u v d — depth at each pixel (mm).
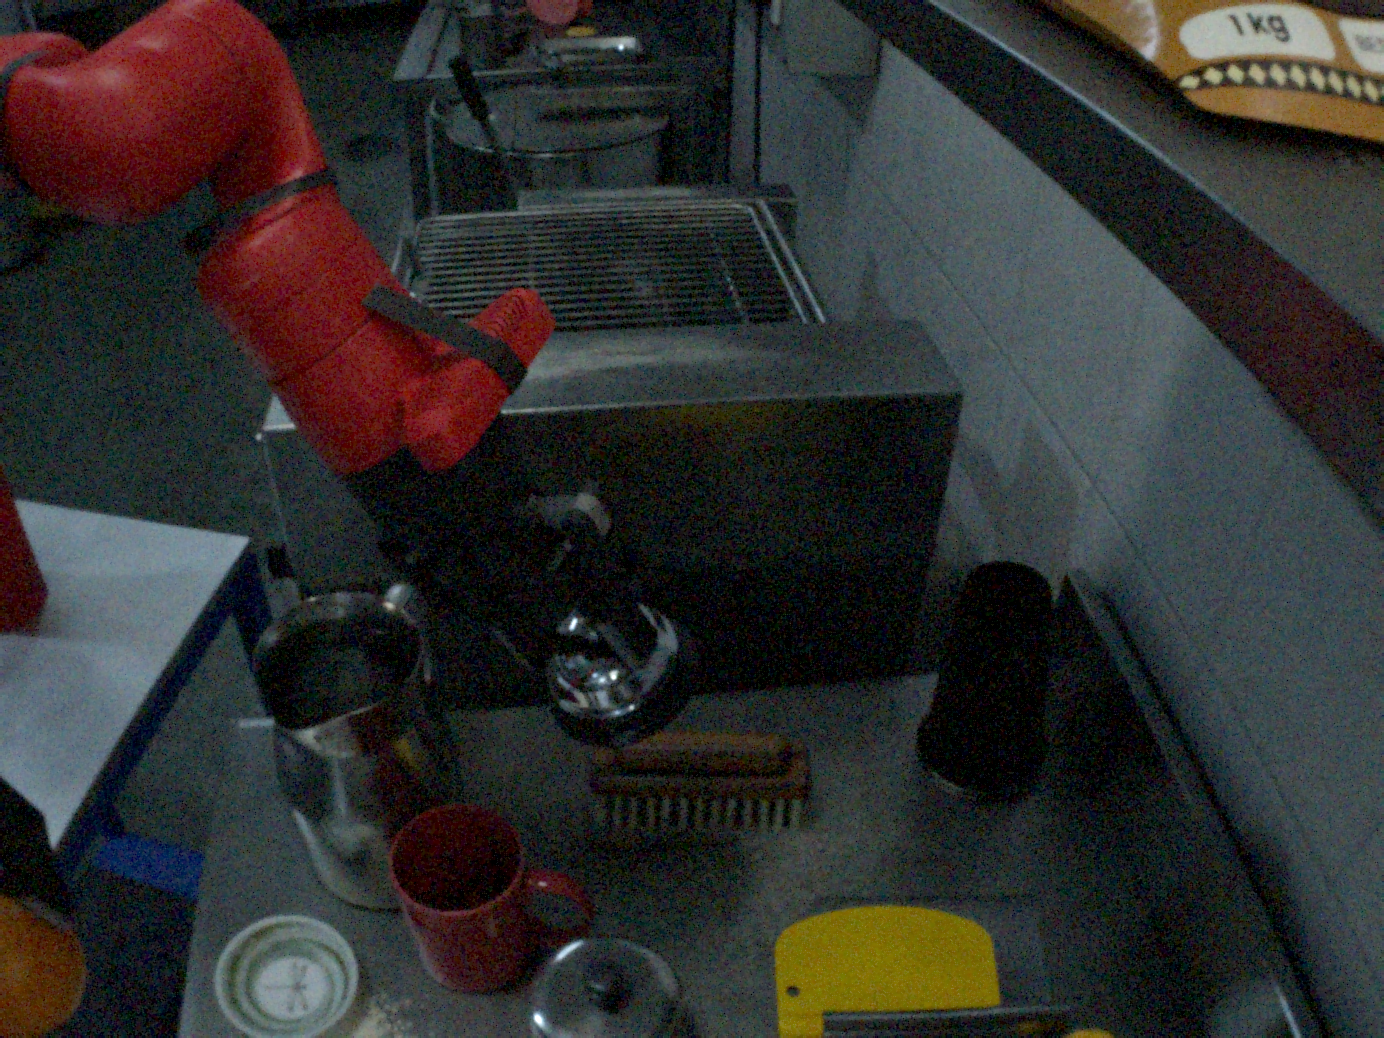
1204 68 259
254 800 751
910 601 934
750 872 719
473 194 1887
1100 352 814
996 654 697
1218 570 663
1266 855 596
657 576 882
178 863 1481
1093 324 821
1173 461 715
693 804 760
